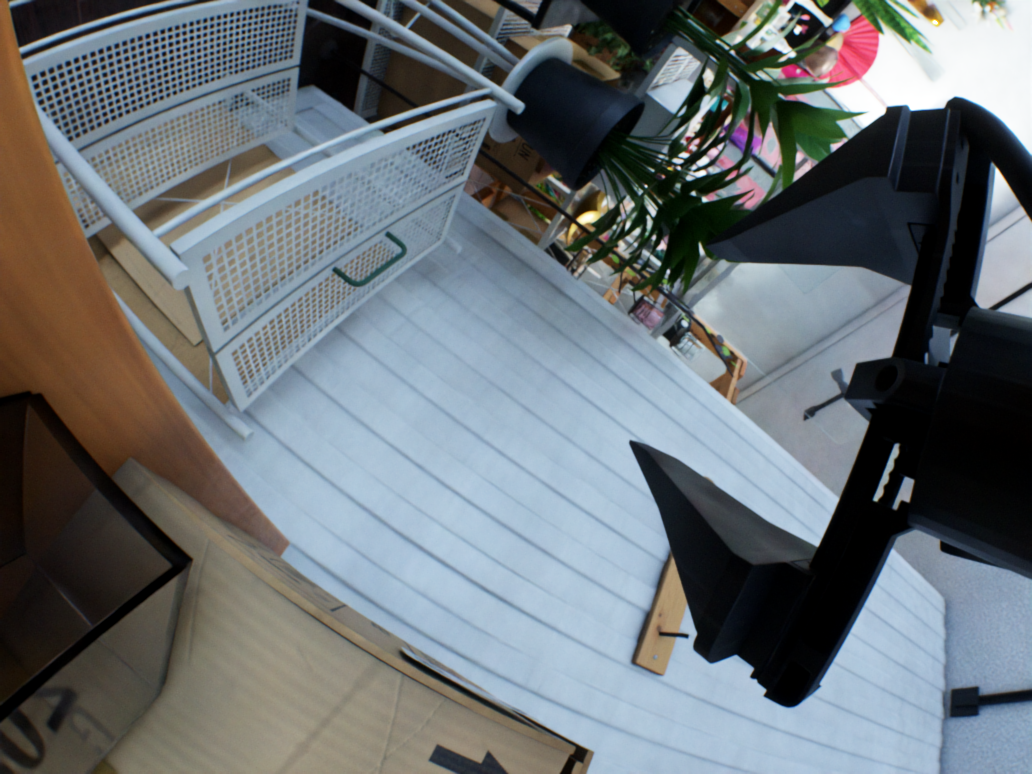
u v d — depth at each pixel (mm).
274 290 399
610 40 823
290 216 684
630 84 2131
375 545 578
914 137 86
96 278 72
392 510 610
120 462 114
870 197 95
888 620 1160
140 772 74
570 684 625
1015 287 1977
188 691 100
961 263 93
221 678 110
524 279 977
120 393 101
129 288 464
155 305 489
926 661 1205
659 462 140
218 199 255
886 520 95
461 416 743
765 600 100
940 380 70
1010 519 60
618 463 880
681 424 1030
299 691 124
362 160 372
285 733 114
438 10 782
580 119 588
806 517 1140
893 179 86
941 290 87
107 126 310
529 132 633
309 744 117
